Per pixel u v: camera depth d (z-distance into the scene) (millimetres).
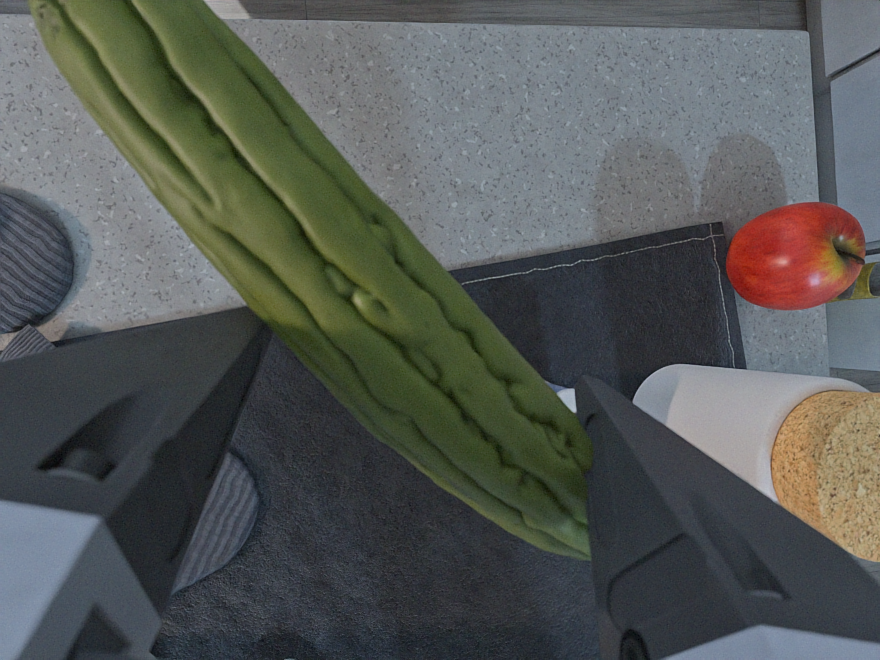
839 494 180
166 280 262
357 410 97
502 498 97
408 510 280
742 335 319
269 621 268
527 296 291
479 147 289
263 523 267
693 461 91
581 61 299
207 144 79
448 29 285
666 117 308
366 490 277
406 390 87
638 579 81
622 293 301
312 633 272
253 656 267
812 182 326
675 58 309
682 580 71
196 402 69
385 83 280
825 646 56
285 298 85
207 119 82
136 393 67
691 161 311
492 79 290
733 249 294
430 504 282
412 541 280
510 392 95
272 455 268
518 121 293
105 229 257
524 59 293
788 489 193
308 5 1154
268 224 81
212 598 263
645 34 305
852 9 1182
